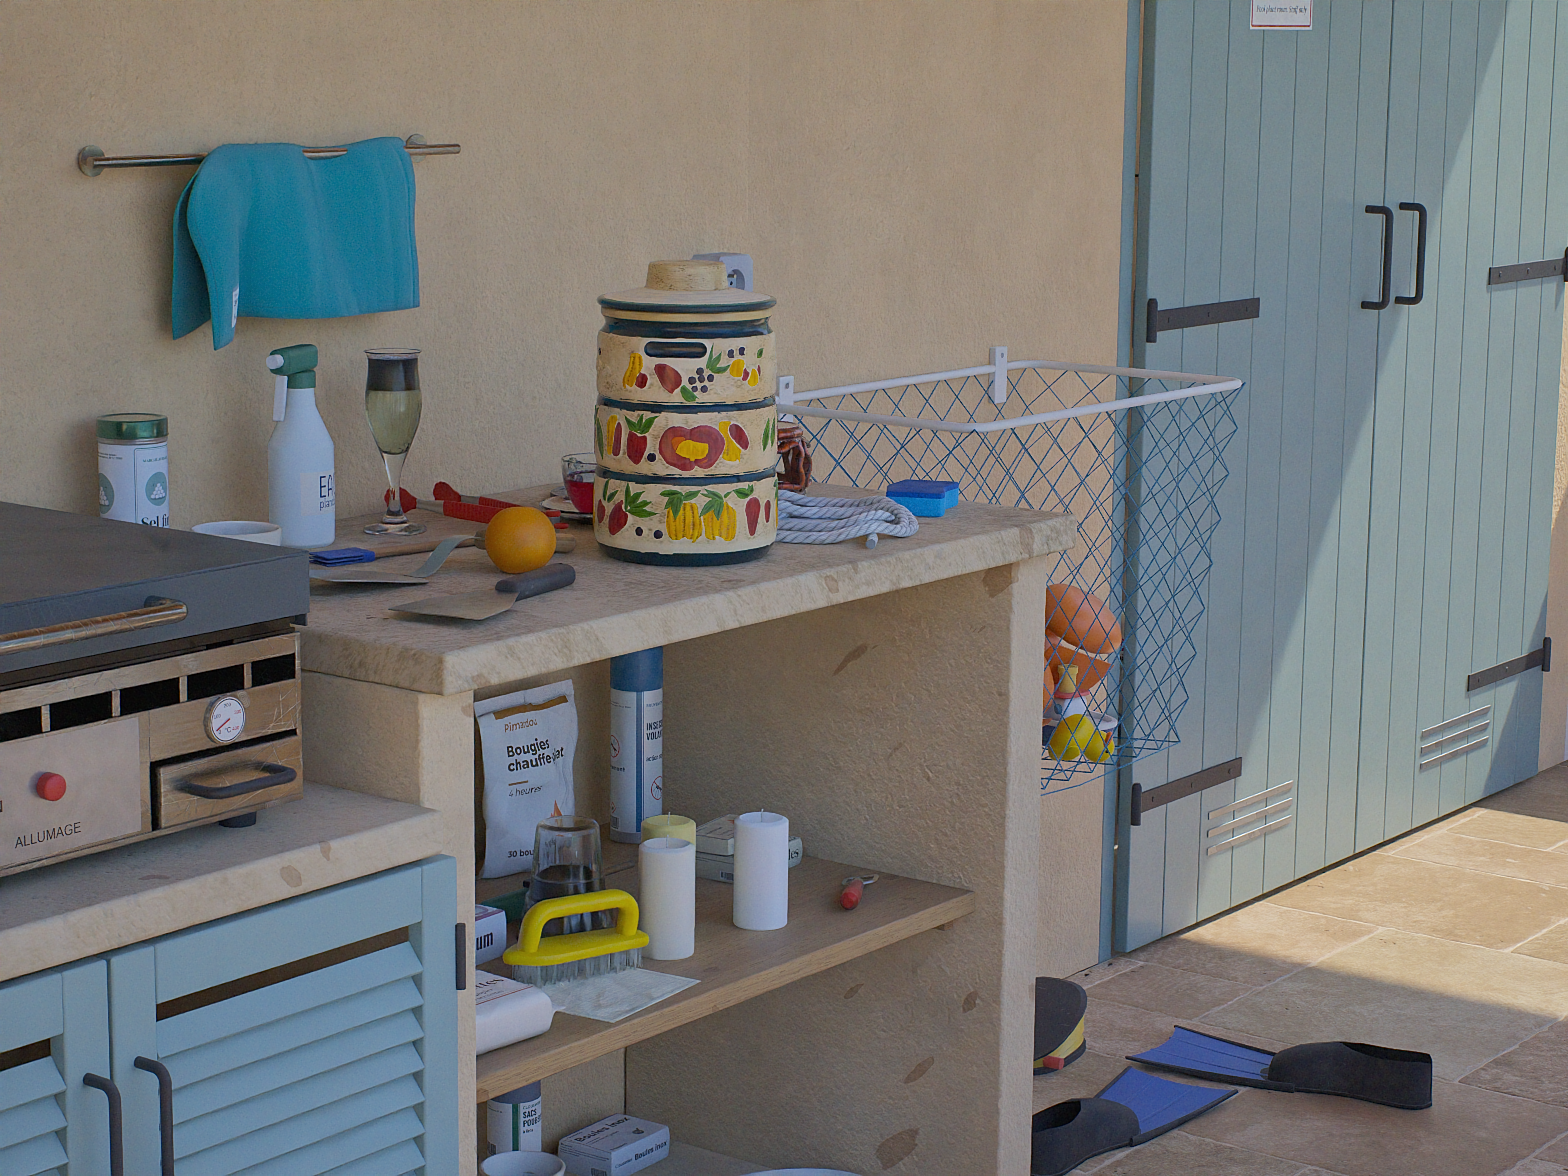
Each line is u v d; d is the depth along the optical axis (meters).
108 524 2.782
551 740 3.649
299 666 2.677
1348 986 4.774
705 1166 3.834
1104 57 4.576
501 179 3.587
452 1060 2.805
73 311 3.117
